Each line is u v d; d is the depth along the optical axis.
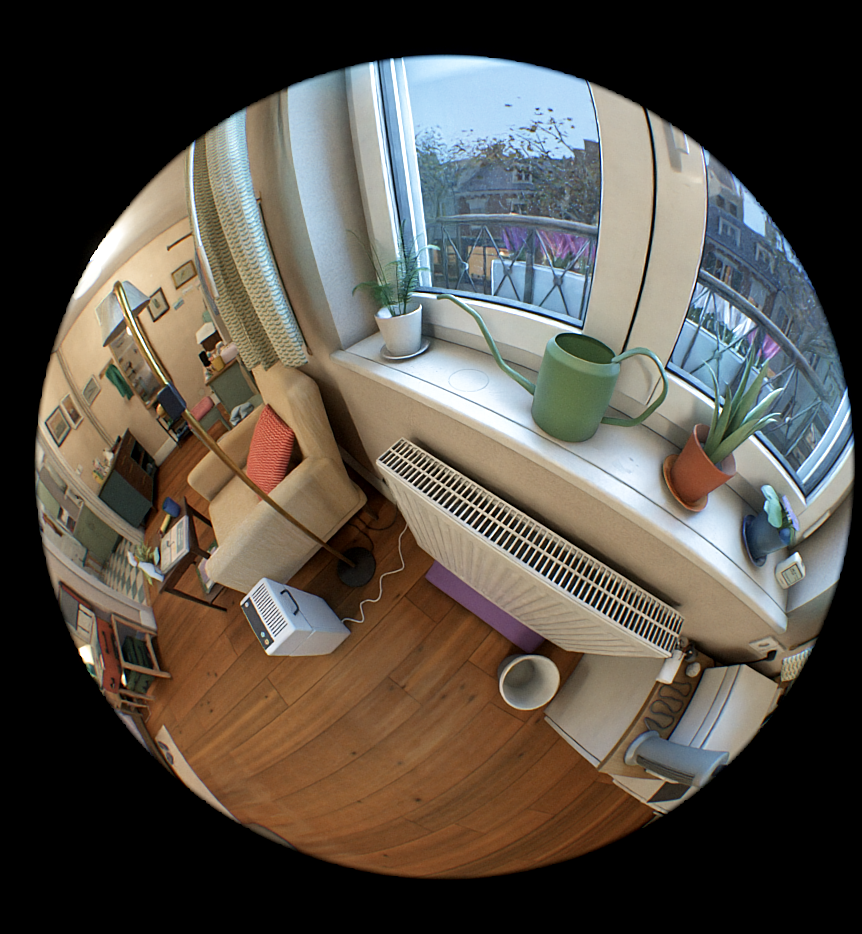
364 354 0.537
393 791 0.421
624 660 0.514
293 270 0.443
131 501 1.067
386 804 0.351
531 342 0.387
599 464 0.307
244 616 0.959
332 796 0.335
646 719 0.237
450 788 0.443
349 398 0.773
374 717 0.701
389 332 0.445
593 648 0.483
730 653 0.210
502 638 0.908
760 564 0.144
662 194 0.075
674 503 0.255
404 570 1.132
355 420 0.883
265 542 0.714
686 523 0.235
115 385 0.879
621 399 0.349
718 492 0.248
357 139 0.172
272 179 0.198
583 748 0.305
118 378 0.897
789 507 0.095
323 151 0.167
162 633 0.728
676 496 0.249
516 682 0.772
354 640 0.931
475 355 0.487
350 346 0.578
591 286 0.263
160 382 0.232
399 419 0.628
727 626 0.213
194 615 0.899
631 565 0.373
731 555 0.185
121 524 0.914
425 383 0.438
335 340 0.563
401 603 1.037
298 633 0.607
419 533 0.821
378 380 0.486
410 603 1.035
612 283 0.225
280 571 0.827
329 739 0.597
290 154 0.132
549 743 0.555
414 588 1.077
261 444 0.820
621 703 0.357
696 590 0.264
